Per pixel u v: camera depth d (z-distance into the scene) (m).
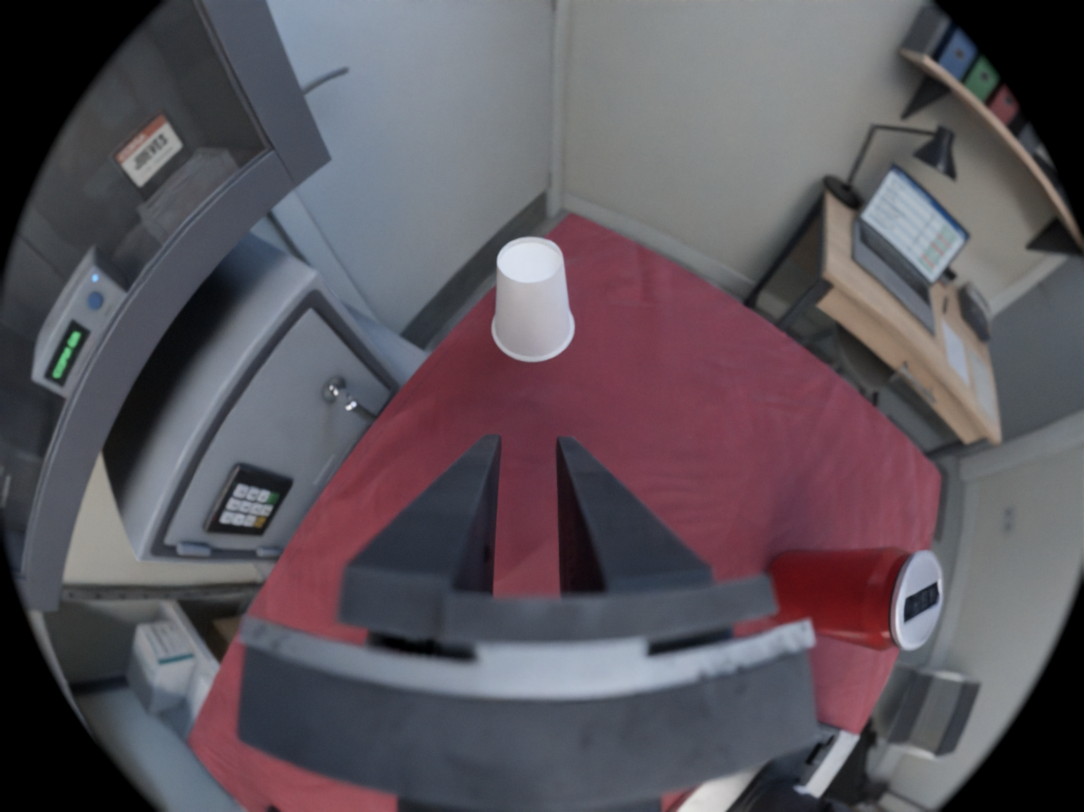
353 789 0.163
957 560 0.931
